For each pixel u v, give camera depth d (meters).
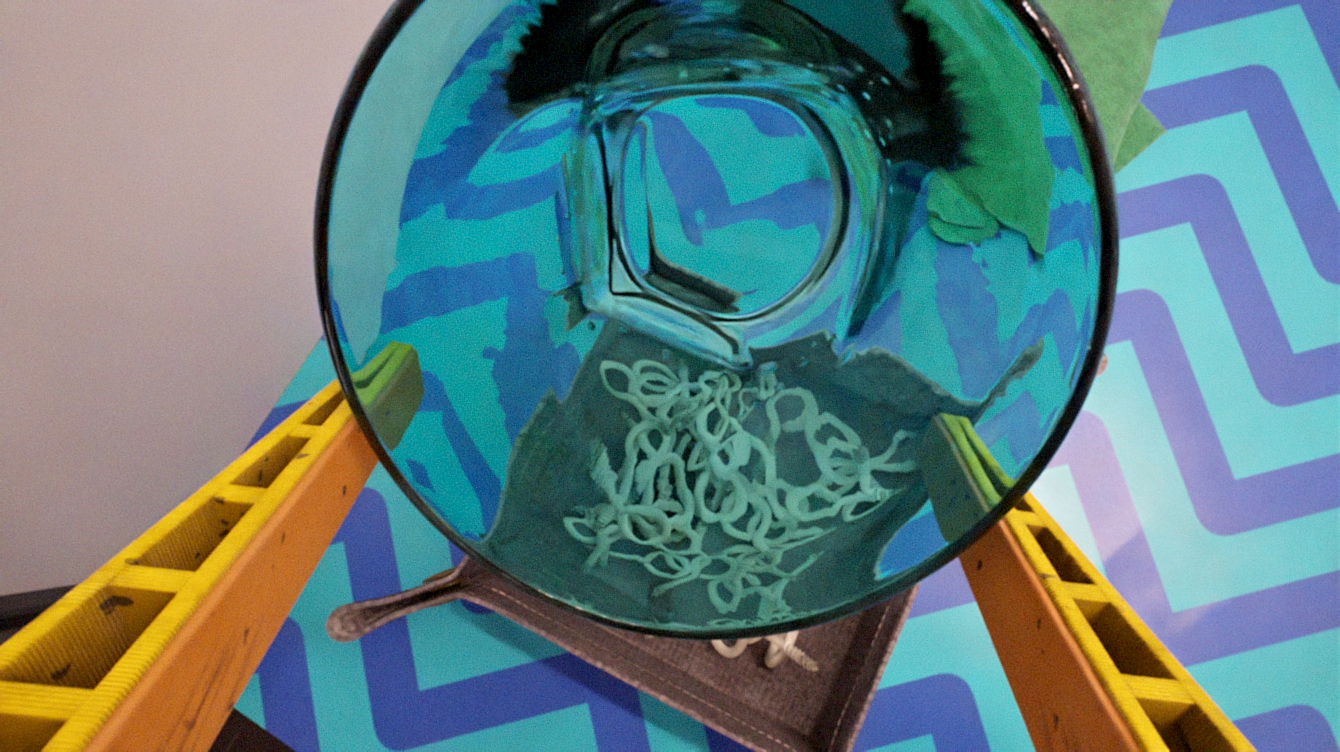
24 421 0.209
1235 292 0.309
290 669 0.296
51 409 0.215
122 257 0.209
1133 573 0.291
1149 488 0.296
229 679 0.061
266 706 0.294
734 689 0.287
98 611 0.057
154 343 0.237
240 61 0.210
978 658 0.287
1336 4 0.330
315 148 0.256
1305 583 0.288
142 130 0.194
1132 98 0.308
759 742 0.245
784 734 0.270
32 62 0.163
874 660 0.250
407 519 0.305
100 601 0.057
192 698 0.056
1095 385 0.304
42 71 0.165
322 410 0.083
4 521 0.221
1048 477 0.298
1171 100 0.325
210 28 0.197
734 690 0.287
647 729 0.287
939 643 0.289
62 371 0.211
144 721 0.051
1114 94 0.306
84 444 0.233
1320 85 0.323
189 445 0.279
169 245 0.222
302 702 0.294
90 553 0.261
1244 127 0.321
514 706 0.291
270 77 0.223
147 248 0.215
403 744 0.290
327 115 0.253
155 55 0.187
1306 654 0.283
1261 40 0.328
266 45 0.215
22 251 0.183
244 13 0.203
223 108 0.213
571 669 0.292
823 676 0.287
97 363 0.221
